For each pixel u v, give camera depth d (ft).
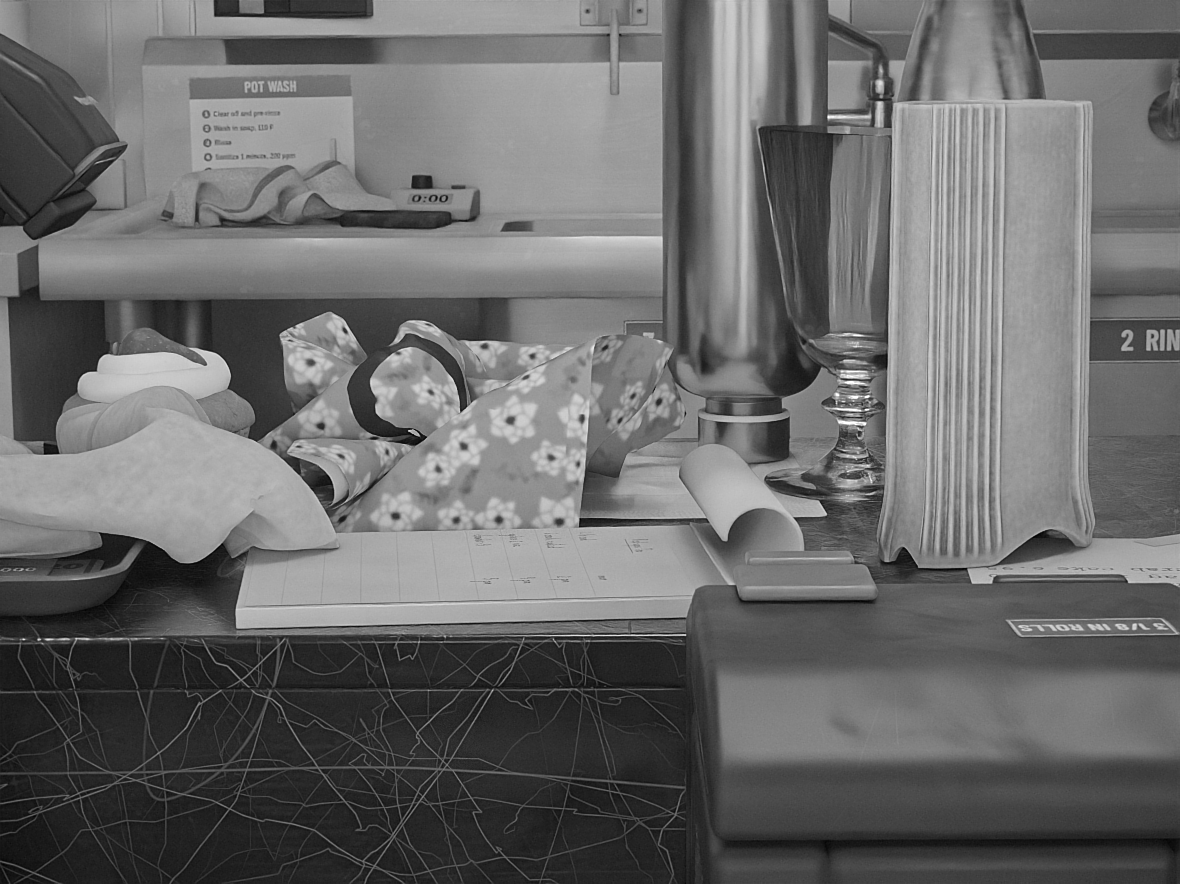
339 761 2.821
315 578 2.968
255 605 2.832
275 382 10.401
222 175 9.622
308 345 3.526
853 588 2.460
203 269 8.160
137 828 2.834
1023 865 2.129
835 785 2.122
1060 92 10.007
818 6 3.719
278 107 10.032
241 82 10.018
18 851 2.839
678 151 3.750
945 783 2.122
